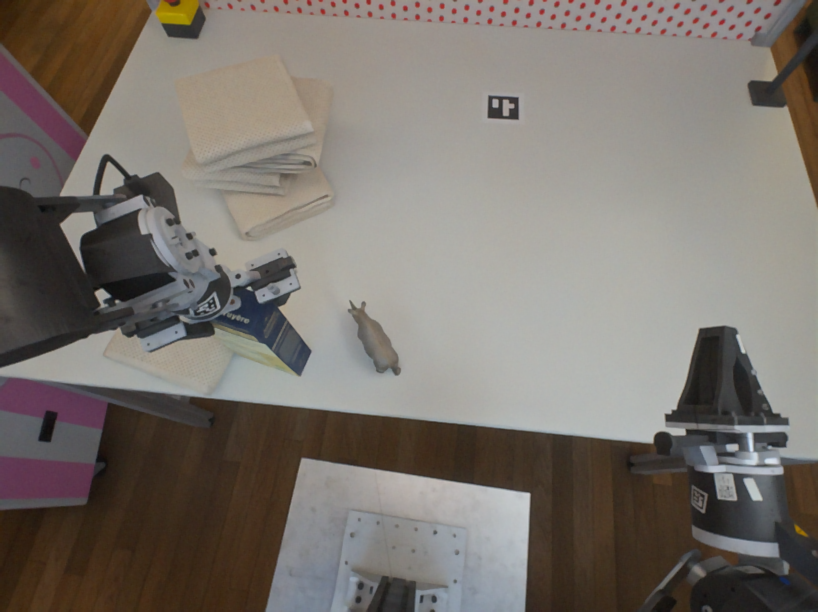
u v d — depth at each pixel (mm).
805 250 740
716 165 811
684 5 886
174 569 1196
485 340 685
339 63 922
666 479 1271
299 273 733
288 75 660
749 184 793
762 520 278
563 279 724
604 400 647
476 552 786
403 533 790
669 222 764
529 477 1276
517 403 647
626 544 1208
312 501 821
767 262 732
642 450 1302
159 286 314
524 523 804
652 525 1226
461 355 676
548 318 698
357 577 743
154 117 869
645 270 729
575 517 1235
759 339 681
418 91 889
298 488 830
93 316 267
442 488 828
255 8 983
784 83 1864
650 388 654
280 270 431
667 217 768
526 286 720
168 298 323
